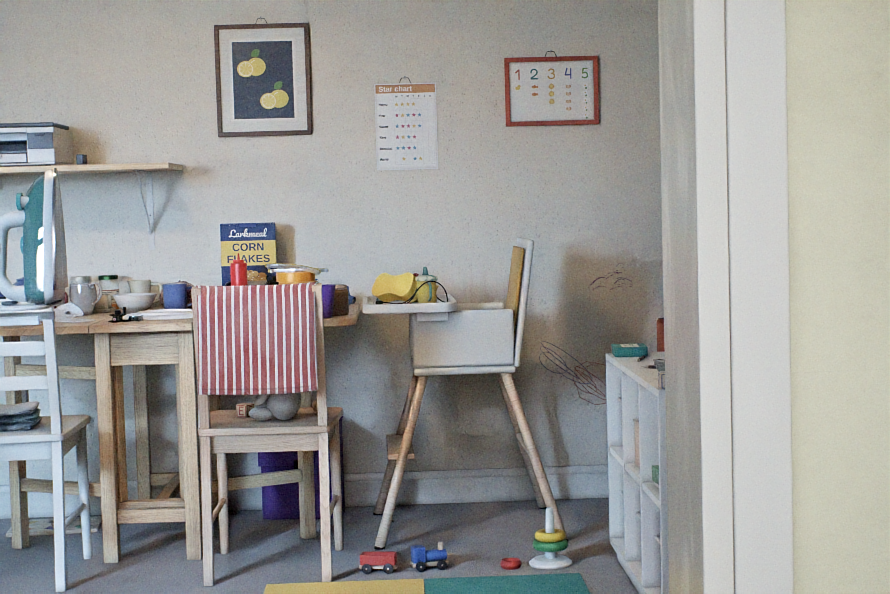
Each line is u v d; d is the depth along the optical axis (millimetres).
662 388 3707
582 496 5593
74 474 5537
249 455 5555
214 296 4377
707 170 1371
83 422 4717
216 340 4382
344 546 4921
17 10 5430
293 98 5475
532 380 5575
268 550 4894
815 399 1403
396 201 5518
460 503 5571
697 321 1386
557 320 5565
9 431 4521
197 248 5503
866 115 1389
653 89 5526
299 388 4389
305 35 5456
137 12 5445
